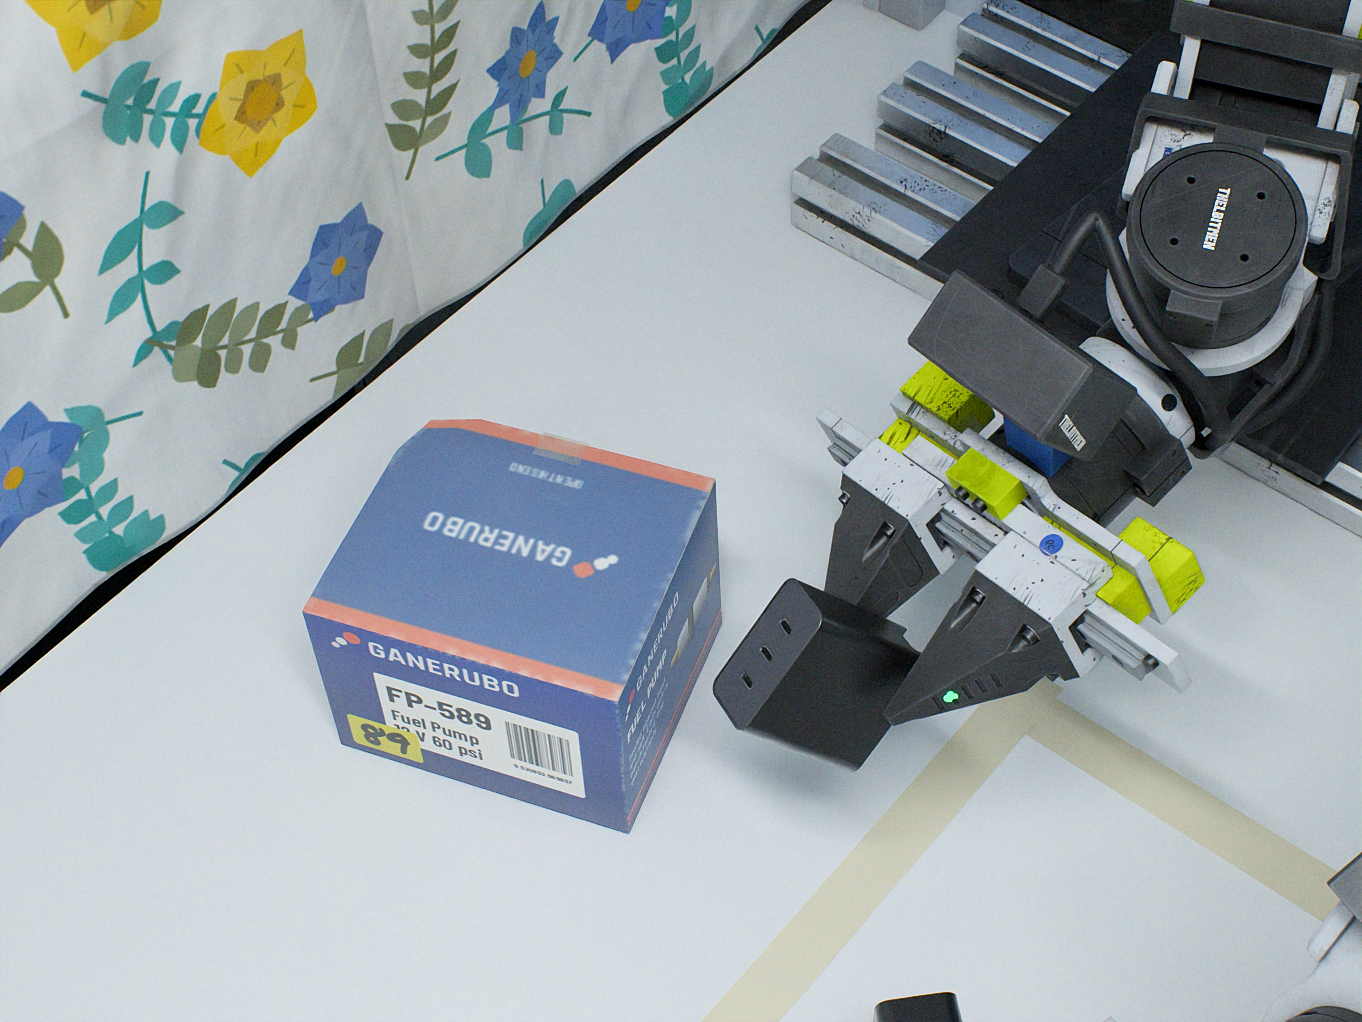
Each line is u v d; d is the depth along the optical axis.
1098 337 0.811
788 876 0.887
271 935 0.876
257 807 0.915
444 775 0.920
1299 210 0.725
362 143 0.979
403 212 1.034
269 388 1.015
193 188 0.899
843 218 1.095
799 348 1.074
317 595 0.856
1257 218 0.726
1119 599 0.758
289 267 0.978
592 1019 0.849
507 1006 0.853
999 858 0.889
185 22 0.846
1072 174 1.082
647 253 1.120
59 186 0.834
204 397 0.971
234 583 0.991
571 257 1.120
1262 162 0.733
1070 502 0.787
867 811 0.905
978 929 0.869
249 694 0.951
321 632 0.860
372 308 1.048
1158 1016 0.843
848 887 0.882
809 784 0.914
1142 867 0.885
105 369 0.911
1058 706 0.936
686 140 1.175
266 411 1.022
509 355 1.077
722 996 0.854
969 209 1.077
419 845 0.901
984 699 0.784
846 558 0.823
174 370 0.943
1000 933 0.868
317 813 0.912
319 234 0.982
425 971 0.864
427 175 1.029
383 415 1.054
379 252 1.032
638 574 0.857
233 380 0.987
